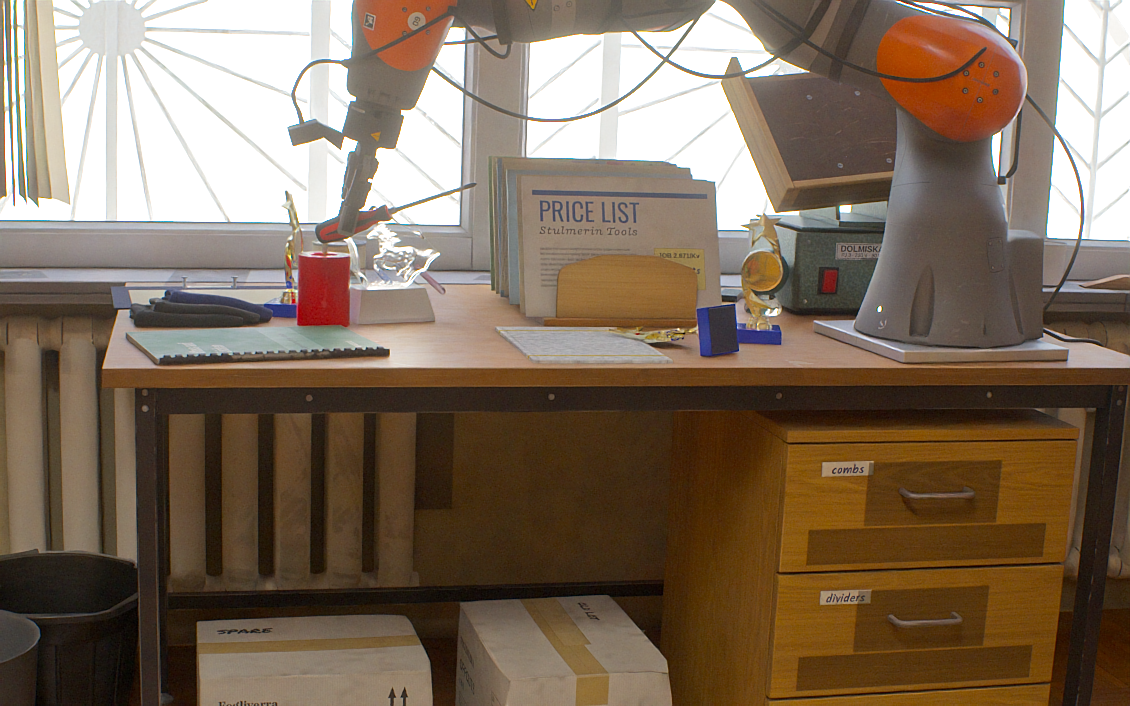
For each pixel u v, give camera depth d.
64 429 2.785
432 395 2.056
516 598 2.861
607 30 2.204
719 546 2.449
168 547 3.009
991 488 2.248
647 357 2.111
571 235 2.394
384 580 2.968
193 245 2.869
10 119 2.531
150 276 2.755
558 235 2.390
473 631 2.517
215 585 2.931
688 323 2.402
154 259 2.860
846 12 2.174
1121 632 3.308
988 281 2.223
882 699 2.280
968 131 2.183
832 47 2.187
